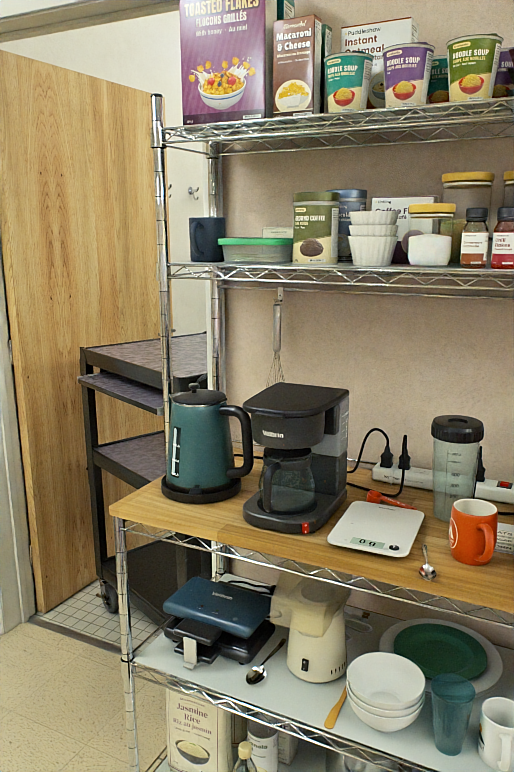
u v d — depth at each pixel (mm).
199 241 1412
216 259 1426
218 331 1655
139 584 2378
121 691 2104
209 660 1401
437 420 1263
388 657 1320
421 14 1315
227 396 1731
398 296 1463
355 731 1248
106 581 2524
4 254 2198
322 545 1190
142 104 2680
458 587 1048
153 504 1370
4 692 2101
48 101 2251
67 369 2477
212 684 1379
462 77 1100
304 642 1362
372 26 1260
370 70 1205
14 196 2171
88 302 2535
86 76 2392
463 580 1069
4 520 2343
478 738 1230
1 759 1834
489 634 1541
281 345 1624
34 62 2180
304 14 1421
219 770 1525
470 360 1422
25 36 1895
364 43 1274
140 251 2775
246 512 1265
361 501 1338
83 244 2476
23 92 2155
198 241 1413
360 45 1278
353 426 1583
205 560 2548
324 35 1272
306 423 1187
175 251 3303
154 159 1364
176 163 3229
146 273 2828
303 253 1279
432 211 1150
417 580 1077
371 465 1584
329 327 1555
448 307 1418
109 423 2726
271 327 1626
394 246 1243
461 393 1446
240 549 1824
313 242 1266
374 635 1544
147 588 2351
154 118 1342
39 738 1910
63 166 2344
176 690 1404
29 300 2277
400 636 1467
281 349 1627
